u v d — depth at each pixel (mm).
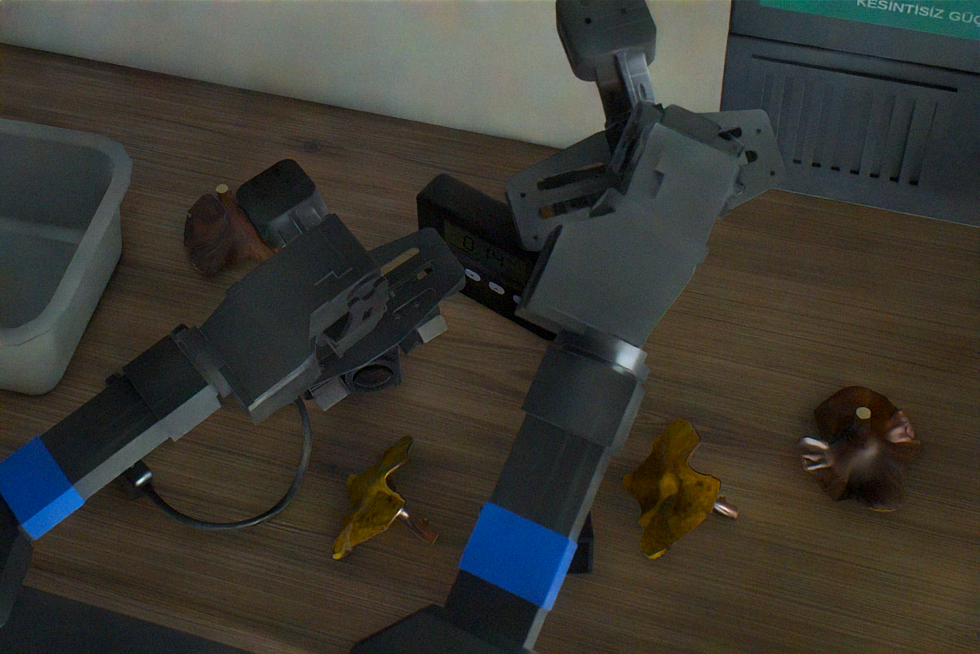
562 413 772
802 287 1224
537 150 1345
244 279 974
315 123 1387
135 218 1326
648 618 1047
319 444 1159
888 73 919
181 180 1352
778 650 1025
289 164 1115
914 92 918
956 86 909
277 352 950
